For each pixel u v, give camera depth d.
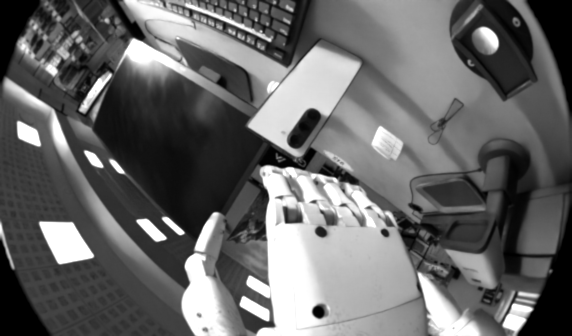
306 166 2.356
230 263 4.384
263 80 0.425
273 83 0.389
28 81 1.392
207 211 0.406
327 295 0.060
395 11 0.137
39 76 1.674
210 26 0.286
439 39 0.129
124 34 2.513
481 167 0.191
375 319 0.054
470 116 0.167
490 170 0.161
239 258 3.404
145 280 1.774
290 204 0.100
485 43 0.077
